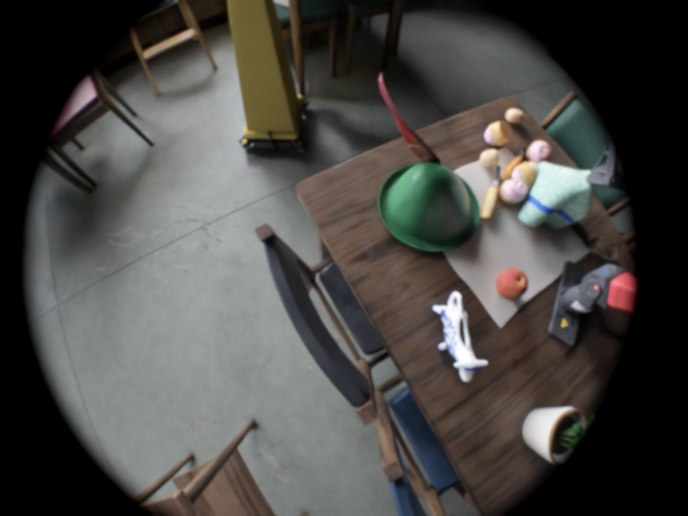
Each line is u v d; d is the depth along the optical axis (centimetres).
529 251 61.3
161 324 126.7
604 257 58.3
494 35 203.7
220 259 137.1
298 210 146.2
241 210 145.5
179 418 114.4
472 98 175.5
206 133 160.9
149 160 154.7
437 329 55.6
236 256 137.7
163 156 155.5
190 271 134.9
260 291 132.7
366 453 112.3
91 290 130.4
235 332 126.6
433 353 54.2
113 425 111.4
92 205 145.2
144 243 138.8
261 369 122.0
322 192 64.6
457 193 53.3
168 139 159.4
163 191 148.3
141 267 134.9
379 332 55.4
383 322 55.9
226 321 128.0
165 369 120.5
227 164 154.1
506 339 55.2
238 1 84.0
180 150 156.9
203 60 182.2
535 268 60.0
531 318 56.6
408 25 200.0
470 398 51.6
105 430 110.3
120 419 112.6
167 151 156.7
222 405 116.9
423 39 194.4
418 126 165.6
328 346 46.2
